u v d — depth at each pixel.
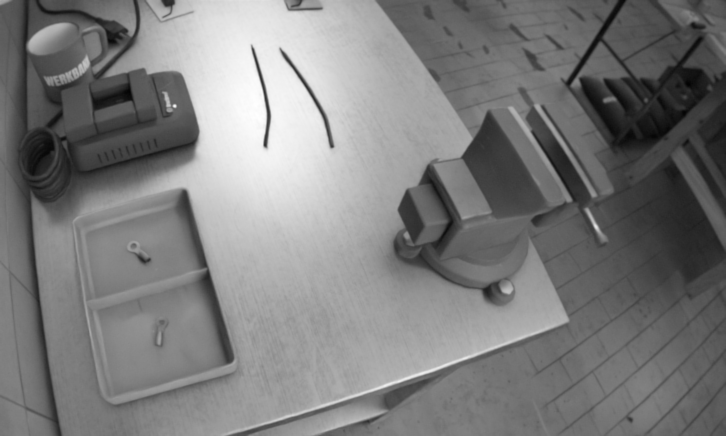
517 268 0.539
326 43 0.684
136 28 0.670
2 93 0.565
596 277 1.523
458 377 1.396
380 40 0.691
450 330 0.528
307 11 0.714
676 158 1.443
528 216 0.473
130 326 0.520
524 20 2.031
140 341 0.515
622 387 1.387
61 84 0.600
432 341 0.524
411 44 1.893
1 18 0.593
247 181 0.589
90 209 0.575
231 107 0.632
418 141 0.618
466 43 1.919
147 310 0.527
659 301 1.499
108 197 0.580
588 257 1.549
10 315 0.464
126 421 0.490
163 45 0.679
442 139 0.622
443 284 0.547
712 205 1.340
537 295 0.545
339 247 0.560
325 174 0.595
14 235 0.529
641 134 1.736
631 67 1.980
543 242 1.562
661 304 1.495
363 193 0.586
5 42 0.604
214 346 0.514
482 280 0.532
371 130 0.622
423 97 0.649
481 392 1.381
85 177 0.591
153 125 0.565
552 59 1.928
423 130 0.626
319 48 0.679
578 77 1.839
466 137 0.625
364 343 0.522
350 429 1.344
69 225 0.567
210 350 0.513
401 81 0.659
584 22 2.089
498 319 0.534
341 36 0.691
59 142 0.548
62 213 0.573
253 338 0.522
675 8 1.015
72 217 0.571
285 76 0.655
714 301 1.508
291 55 0.672
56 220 0.569
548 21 2.051
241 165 0.598
